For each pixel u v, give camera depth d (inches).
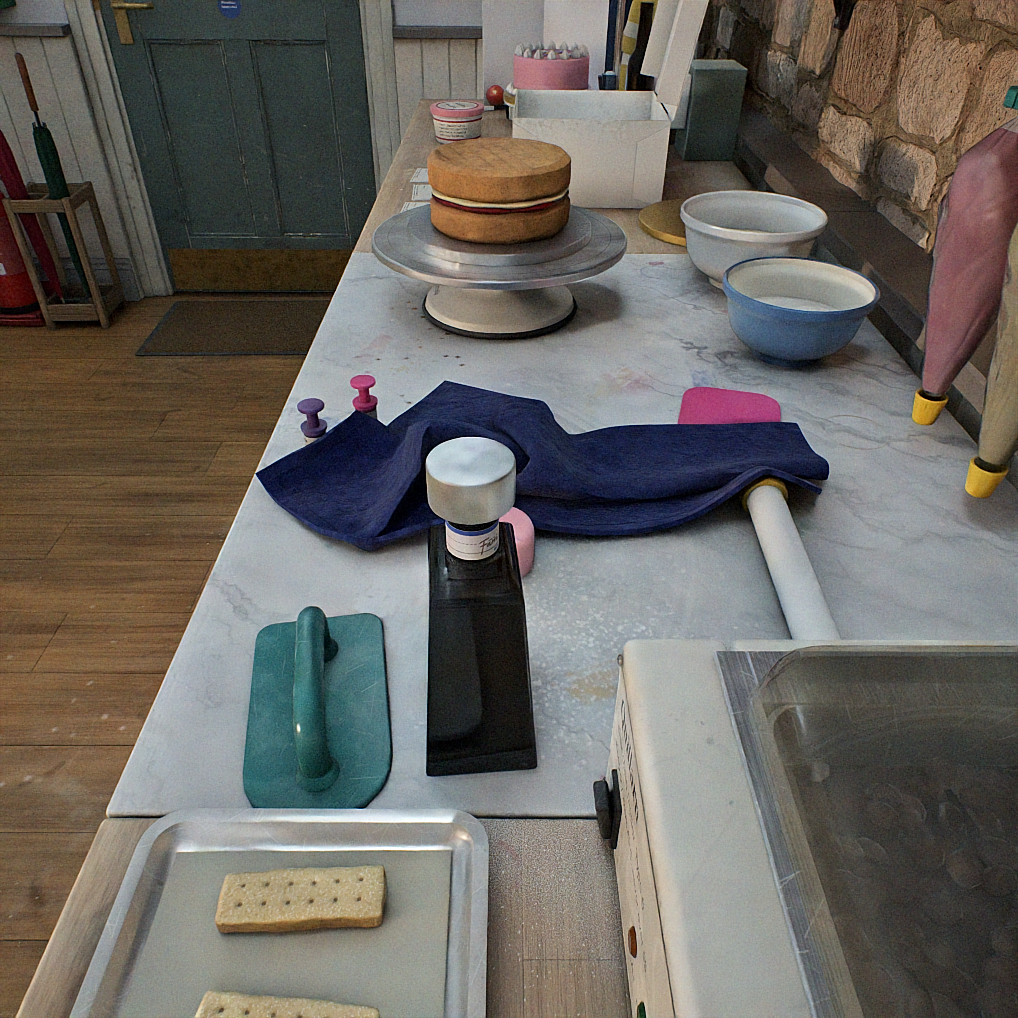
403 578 22.18
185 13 105.68
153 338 115.10
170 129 114.62
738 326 31.81
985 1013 10.23
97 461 90.62
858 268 37.78
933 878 11.82
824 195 45.37
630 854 13.15
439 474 13.74
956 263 22.03
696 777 11.93
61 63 107.58
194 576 75.31
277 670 19.25
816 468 25.25
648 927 11.49
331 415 29.19
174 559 77.23
